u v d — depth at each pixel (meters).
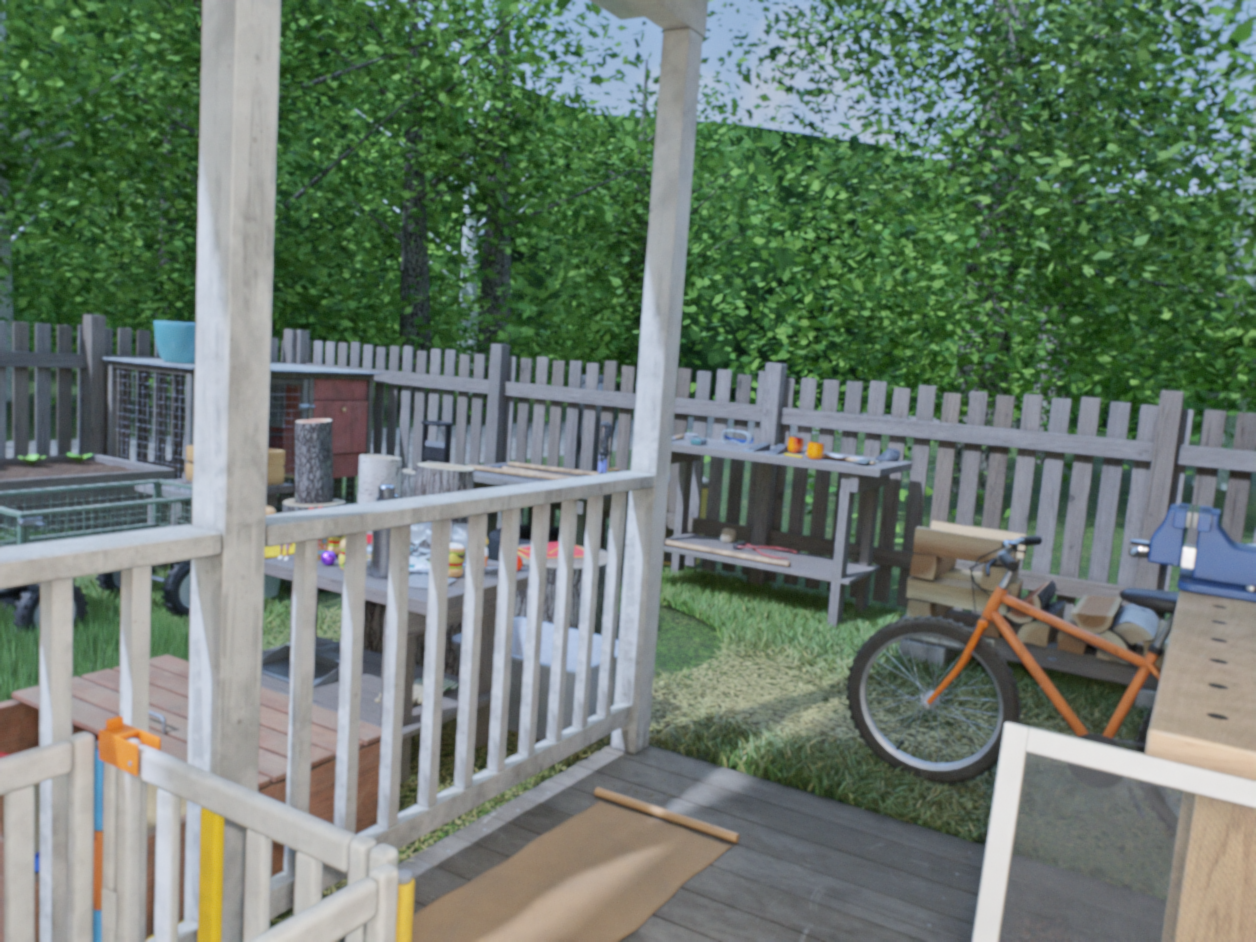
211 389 1.675
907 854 2.557
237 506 1.700
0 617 3.684
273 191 1.684
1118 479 4.558
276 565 2.854
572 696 3.066
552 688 2.714
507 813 2.625
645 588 3.008
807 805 2.802
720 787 2.883
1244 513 4.312
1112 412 4.553
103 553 1.502
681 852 2.482
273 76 1.657
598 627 4.267
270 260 1.696
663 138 2.878
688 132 2.881
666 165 2.879
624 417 5.900
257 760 1.804
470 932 2.072
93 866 1.521
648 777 2.914
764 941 2.126
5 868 1.416
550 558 4.306
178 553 1.613
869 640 3.077
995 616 2.891
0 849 1.705
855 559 5.185
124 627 1.601
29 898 1.442
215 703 1.724
